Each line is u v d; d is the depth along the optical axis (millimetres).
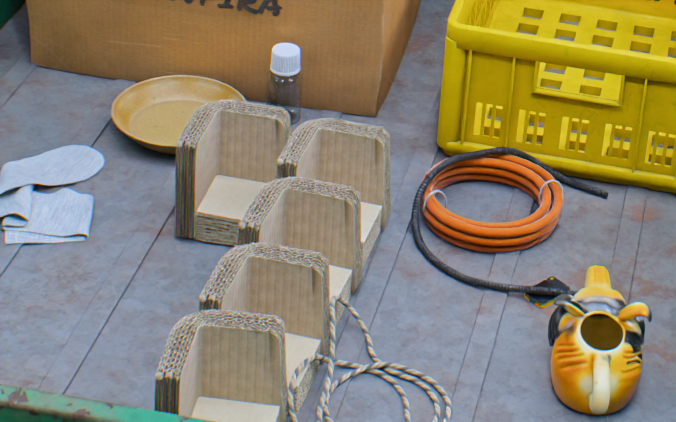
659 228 1940
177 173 1789
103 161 1928
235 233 1817
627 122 1966
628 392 1655
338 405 1631
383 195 1855
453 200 1942
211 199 1831
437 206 1874
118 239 1814
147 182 1906
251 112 1837
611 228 1930
